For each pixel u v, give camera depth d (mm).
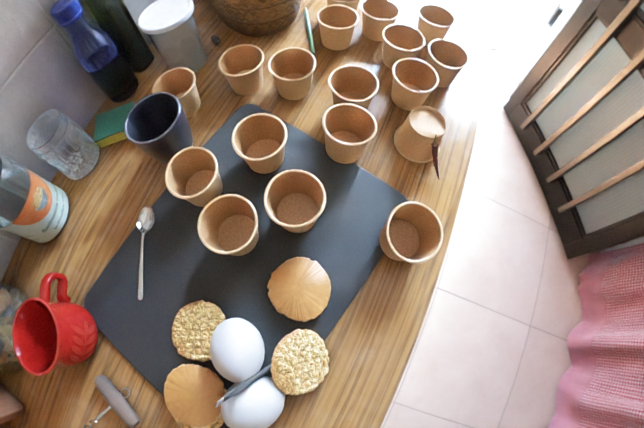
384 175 439
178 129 373
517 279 1134
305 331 350
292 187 406
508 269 1148
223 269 394
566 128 986
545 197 1228
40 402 330
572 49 880
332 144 403
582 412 834
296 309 365
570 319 1074
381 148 452
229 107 477
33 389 336
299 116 470
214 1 464
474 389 1008
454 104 480
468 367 1035
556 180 1138
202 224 359
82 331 321
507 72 1480
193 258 398
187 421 312
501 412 974
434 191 431
